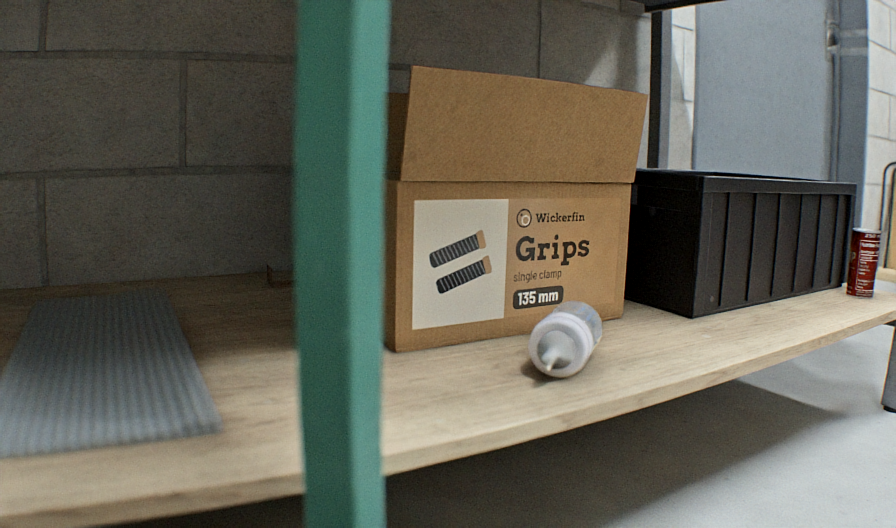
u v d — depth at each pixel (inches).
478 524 28.57
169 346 26.06
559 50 55.29
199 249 42.02
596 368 25.53
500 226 28.62
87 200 37.57
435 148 25.87
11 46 33.36
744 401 43.76
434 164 26.09
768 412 41.53
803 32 86.43
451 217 27.24
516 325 29.92
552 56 54.98
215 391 21.48
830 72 92.00
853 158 91.30
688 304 33.81
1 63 33.20
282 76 43.26
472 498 30.97
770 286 37.53
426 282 27.07
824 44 90.21
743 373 26.51
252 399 21.03
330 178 10.82
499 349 27.86
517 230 29.13
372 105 11.13
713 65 75.64
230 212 42.82
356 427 11.52
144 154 39.15
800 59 86.59
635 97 30.55
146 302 33.32
